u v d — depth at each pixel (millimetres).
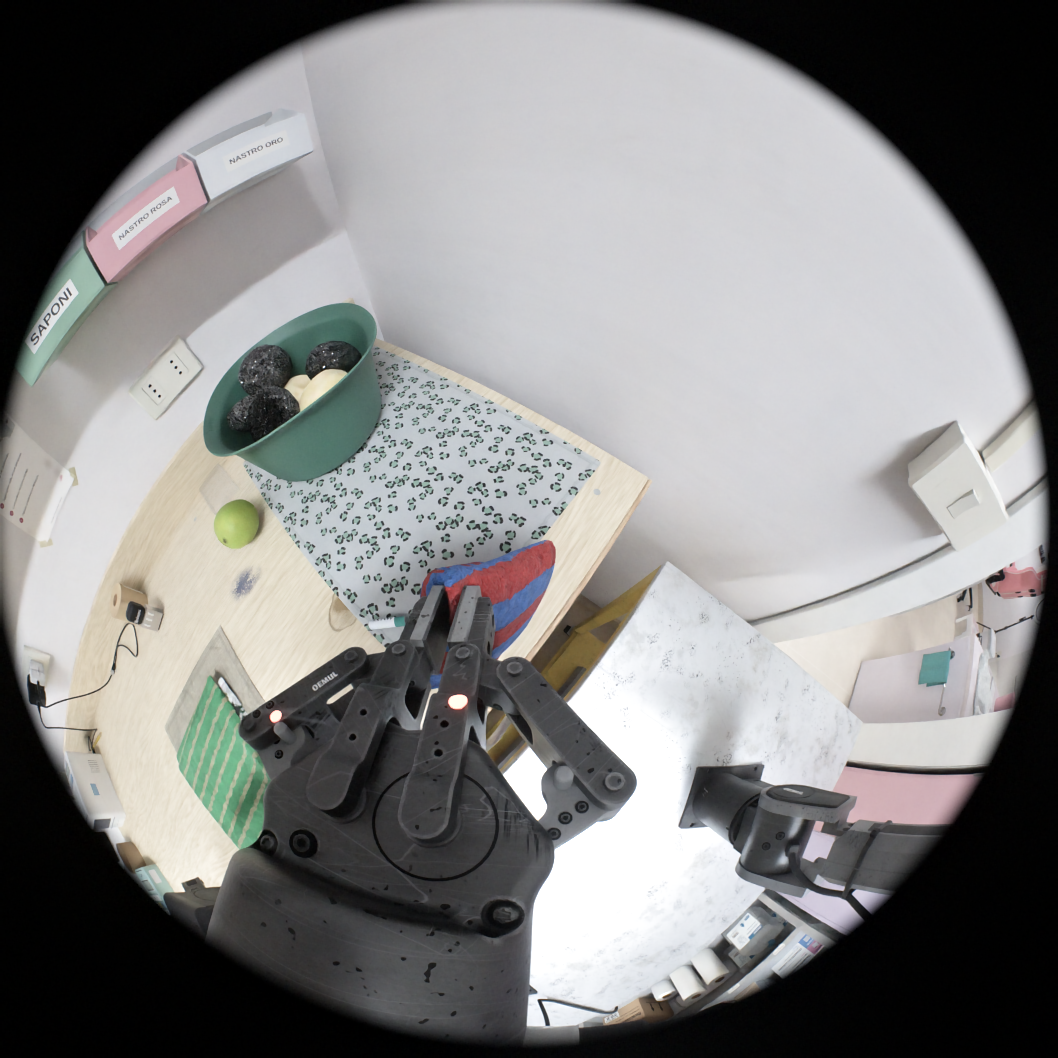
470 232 279
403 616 309
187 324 243
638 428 386
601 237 214
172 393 275
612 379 352
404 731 78
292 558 347
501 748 803
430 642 117
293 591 329
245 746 221
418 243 329
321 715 86
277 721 72
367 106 132
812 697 265
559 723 78
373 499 379
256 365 323
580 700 294
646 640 317
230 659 286
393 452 408
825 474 234
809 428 219
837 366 159
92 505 195
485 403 440
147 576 328
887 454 162
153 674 256
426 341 521
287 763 65
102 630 228
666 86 60
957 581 120
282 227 269
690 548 502
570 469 390
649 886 184
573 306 300
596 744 71
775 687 279
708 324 223
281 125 90
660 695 291
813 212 85
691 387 288
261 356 325
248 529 327
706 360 253
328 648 303
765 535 357
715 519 409
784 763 234
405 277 403
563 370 390
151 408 251
